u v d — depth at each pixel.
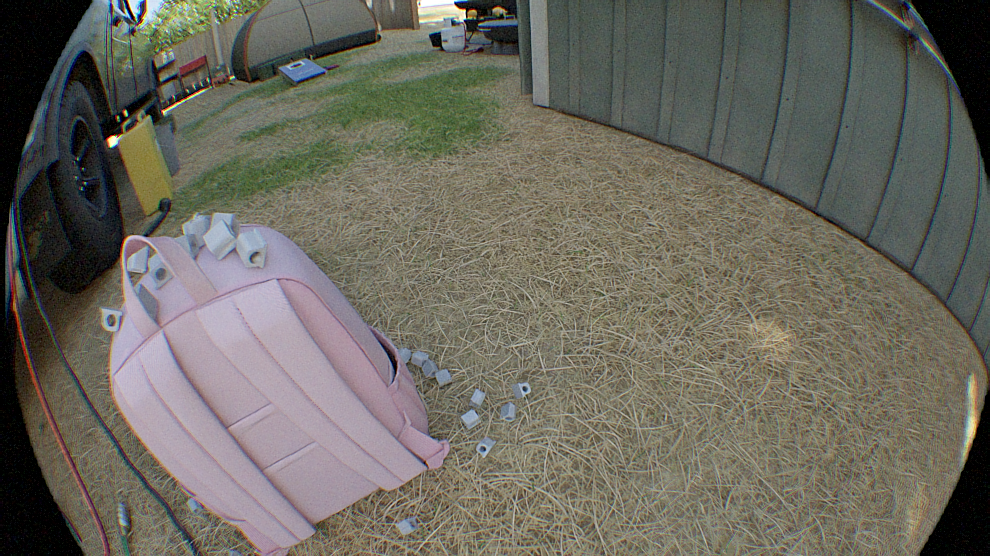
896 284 0.679
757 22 0.772
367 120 1.666
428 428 0.547
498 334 0.674
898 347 0.535
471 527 0.435
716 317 0.652
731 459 0.464
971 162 0.296
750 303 0.673
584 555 0.397
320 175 1.237
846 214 0.842
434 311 0.724
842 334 0.595
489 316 0.706
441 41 3.137
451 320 0.694
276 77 3.717
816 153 0.845
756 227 0.874
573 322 0.684
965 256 0.448
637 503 0.441
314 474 0.369
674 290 0.727
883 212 0.718
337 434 0.343
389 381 0.390
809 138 0.841
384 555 0.396
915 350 0.515
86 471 0.379
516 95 1.745
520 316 0.702
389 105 1.773
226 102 3.076
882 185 0.697
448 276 0.794
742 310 0.677
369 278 0.804
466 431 0.541
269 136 1.733
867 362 0.518
